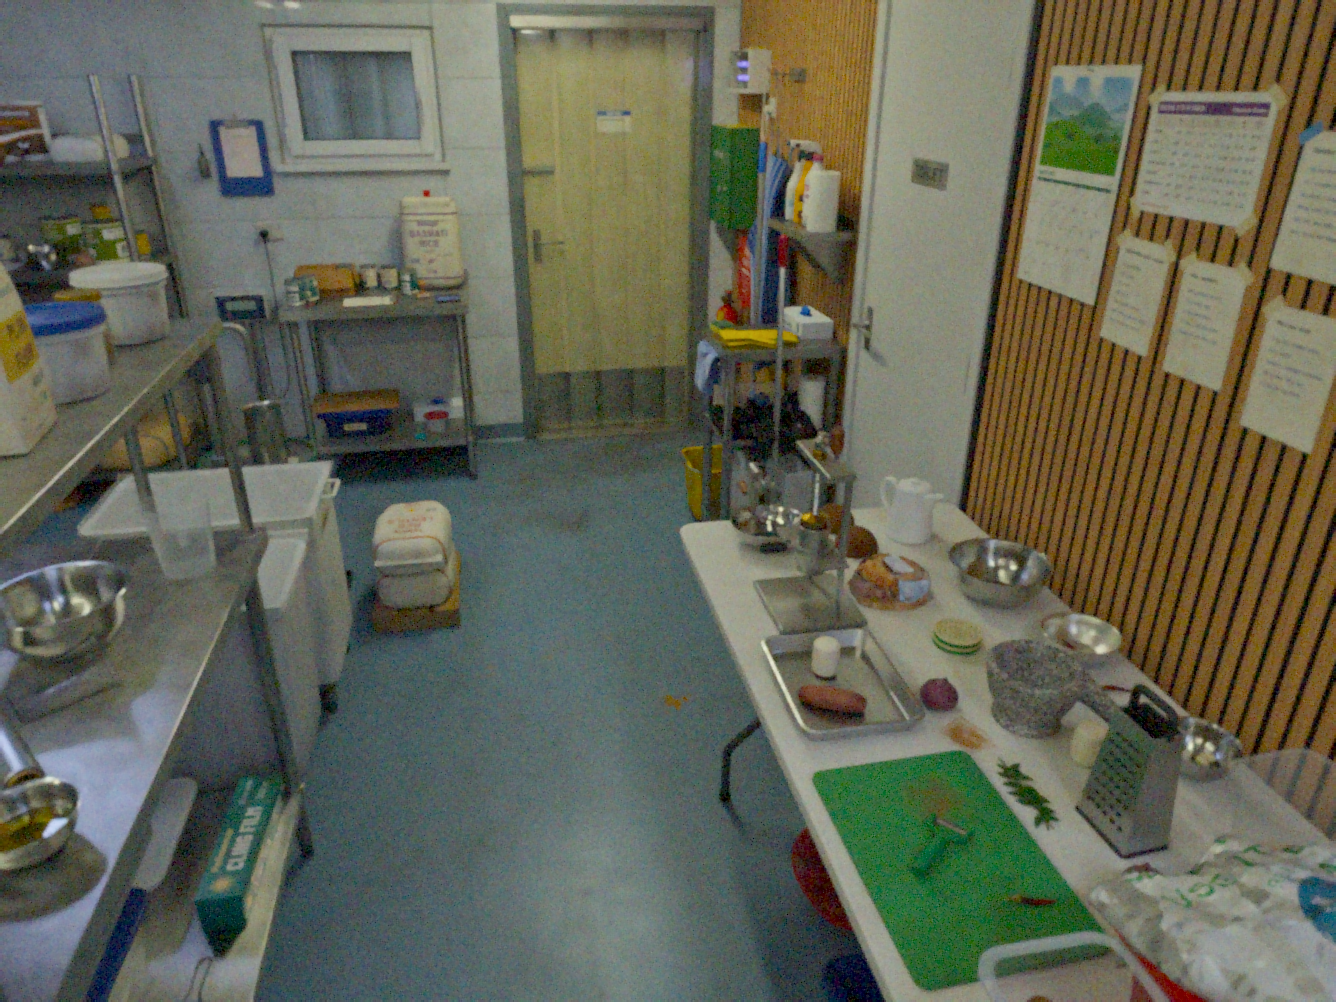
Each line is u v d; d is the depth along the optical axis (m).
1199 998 0.908
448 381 4.710
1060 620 1.875
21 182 3.991
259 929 1.846
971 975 1.162
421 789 2.517
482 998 1.949
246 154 4.099
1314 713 1.481
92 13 3.791
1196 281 1.654
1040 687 1.652
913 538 2.240
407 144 4.220
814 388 3.408
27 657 1.485
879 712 1.657
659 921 2.127
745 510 2.304
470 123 4.232
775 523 2.315
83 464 1.145
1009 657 1.659
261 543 1.927
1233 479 1.622
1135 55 1.763
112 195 4.076
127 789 1.252
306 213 4.257
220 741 2.262
